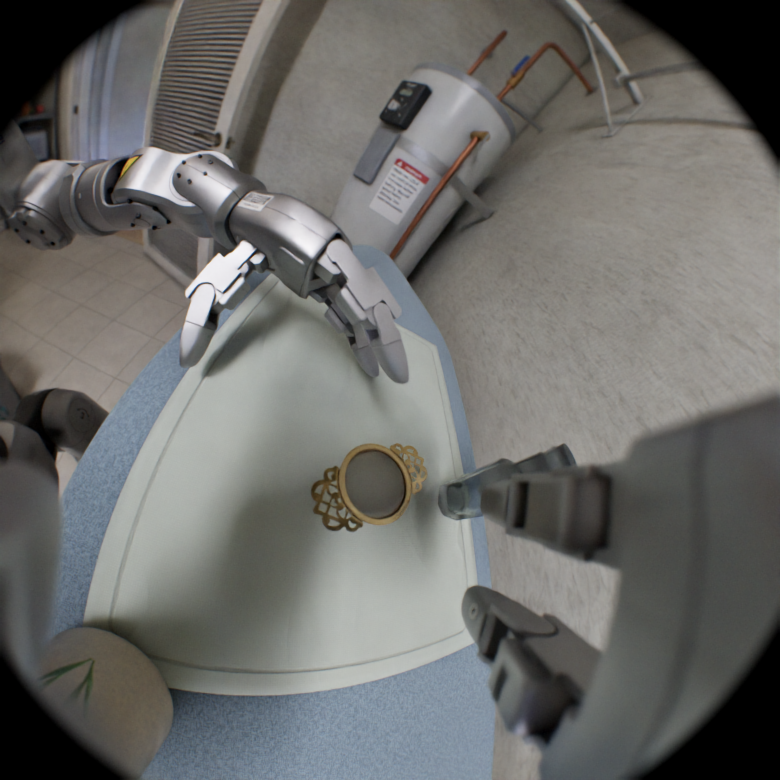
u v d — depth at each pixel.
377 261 0.507
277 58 0.346
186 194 0.081
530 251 0.431
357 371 0.243
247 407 0.154
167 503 0.091
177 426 0.117
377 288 0.126
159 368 0.126
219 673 0.054
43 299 0.431
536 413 0.323
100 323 0.656
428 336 0.402
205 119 0.412
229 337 0.175
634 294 0.204
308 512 0.138
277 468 0.144
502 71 0.371
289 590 0.103
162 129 0.426
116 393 0.617
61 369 0.461
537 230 0.421
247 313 0.201
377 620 0.114
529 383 0.354
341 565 0.128
